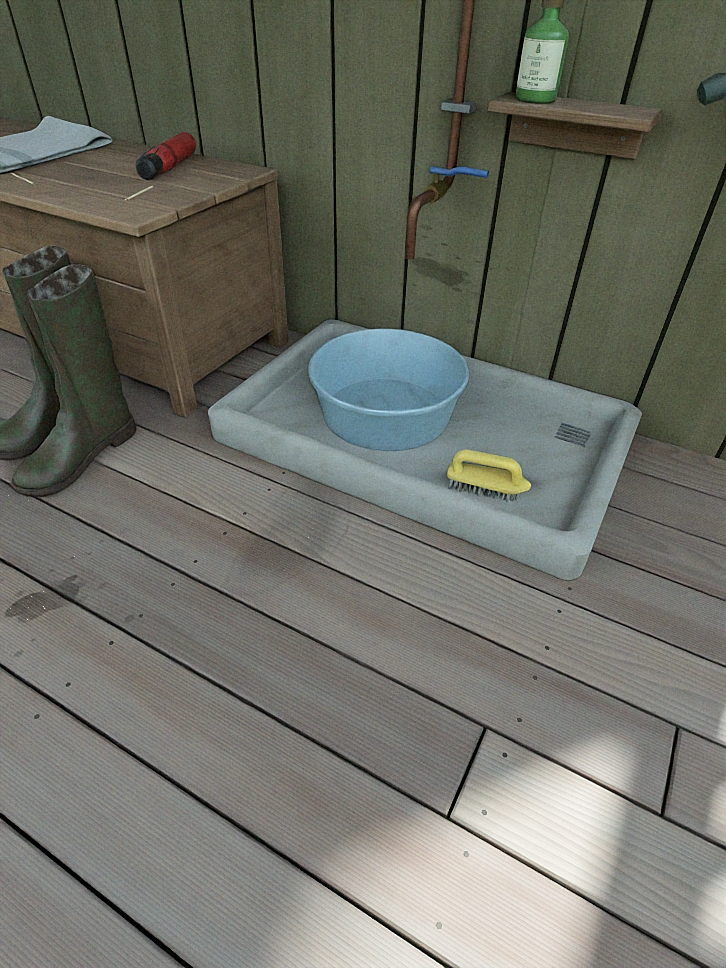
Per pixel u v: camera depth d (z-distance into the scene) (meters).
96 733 0.860
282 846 0.755
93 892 0.734
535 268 1.307
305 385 1.483
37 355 1.264
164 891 0.717
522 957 0.677
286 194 1.505
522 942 0.687
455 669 0.944
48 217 1.252
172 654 0.956
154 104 1.542
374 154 1.336
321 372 1.384
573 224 1.218
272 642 0.974
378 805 0.793
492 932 0.693
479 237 1.328
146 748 0.843
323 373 1.395
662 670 0.949
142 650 0.959
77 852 0.746
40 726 0.864
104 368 1.228
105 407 1.273
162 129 1.574
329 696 0.906
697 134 1.038
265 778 0.816
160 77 1.488
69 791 0.799
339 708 0.892
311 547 1.129
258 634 0.985
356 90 1.275
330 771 0.824
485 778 0.821
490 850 0.756
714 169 1.054
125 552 1.111
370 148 1.333
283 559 1.105
